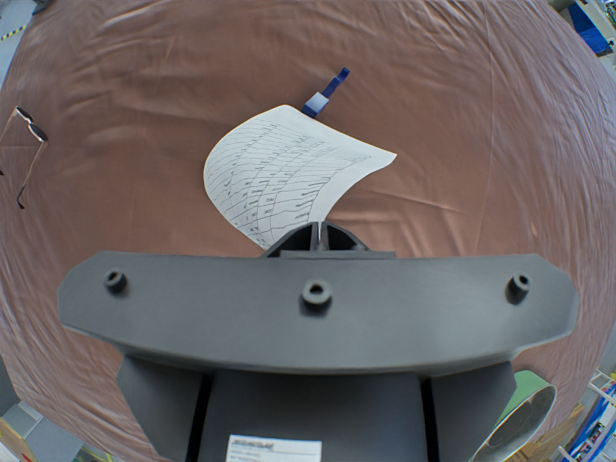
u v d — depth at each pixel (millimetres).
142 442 357
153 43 282
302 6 293
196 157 310
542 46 325
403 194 337
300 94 311
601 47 769
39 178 287
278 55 302
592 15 537
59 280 310
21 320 308
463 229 350
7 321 303
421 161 333
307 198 147
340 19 300
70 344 323
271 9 291
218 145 272
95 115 287
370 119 321
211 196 284
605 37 600
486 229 354
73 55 265
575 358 444
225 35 291
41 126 275
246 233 209
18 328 308
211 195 281
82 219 304
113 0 257
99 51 272
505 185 349
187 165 310
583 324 426
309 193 149
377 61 312
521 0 307
